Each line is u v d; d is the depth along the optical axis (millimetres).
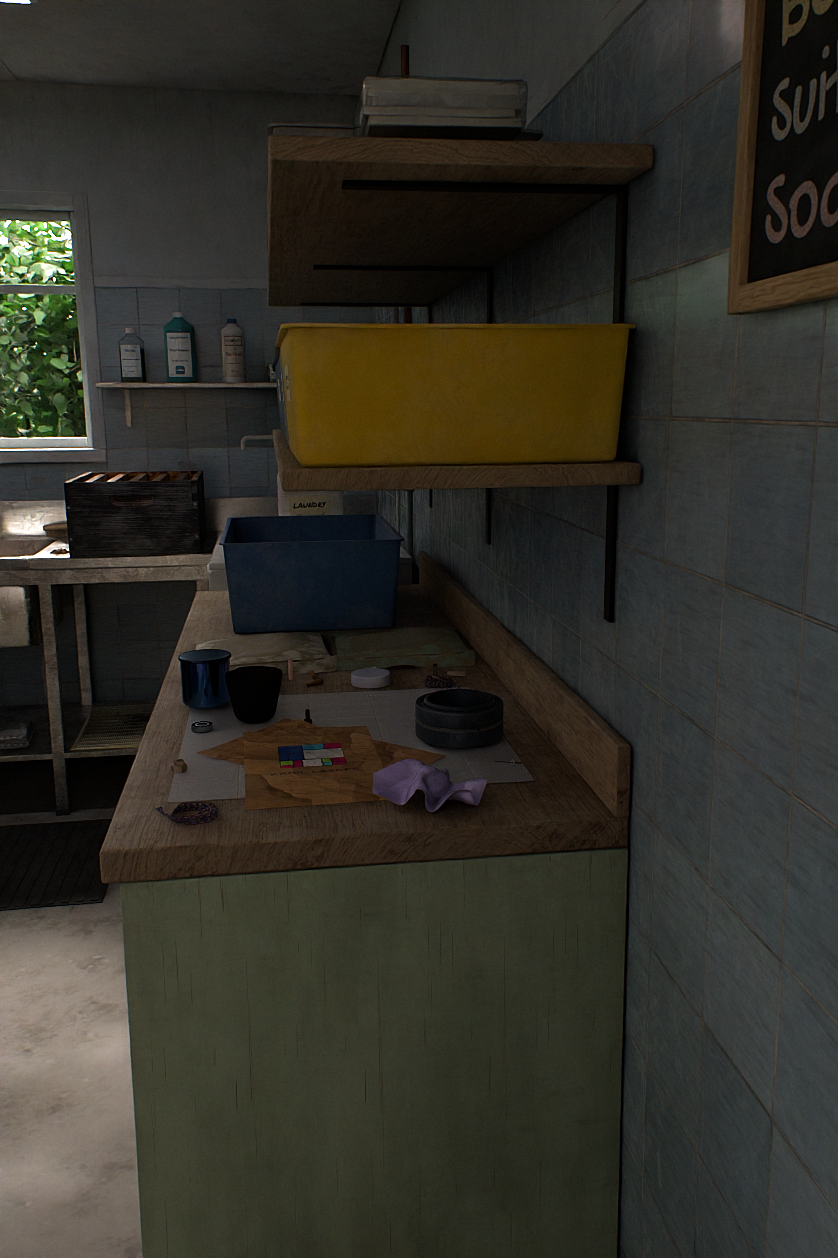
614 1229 1383
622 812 1265
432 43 2518
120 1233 1804
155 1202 1282
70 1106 2124
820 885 834
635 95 1177
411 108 1155
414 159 1083
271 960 1240
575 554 1467
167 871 1200
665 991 1184
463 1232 1352
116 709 4054
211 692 1705
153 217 3865
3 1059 2278
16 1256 1763
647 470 1176
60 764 3567
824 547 808
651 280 1146
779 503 876
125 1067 2242
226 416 4037
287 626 2291
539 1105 1331
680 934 1132
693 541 1056
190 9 3036
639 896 1257
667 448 1116
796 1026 884
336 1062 1279
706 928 1062
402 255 1764
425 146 1082
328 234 1538
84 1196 1888
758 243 871
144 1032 1236
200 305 3944
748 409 926
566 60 1421
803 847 858
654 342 1143
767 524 898
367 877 1236
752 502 924
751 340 916
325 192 1231
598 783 1327
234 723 1643
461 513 2332
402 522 3388
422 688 1841
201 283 3926
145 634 4161
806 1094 873
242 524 2729
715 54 972
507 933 1276
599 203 1312
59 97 3746
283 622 2287
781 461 870
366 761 1457
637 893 1264
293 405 1180
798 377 838
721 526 989
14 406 4854
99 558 3433
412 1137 1314
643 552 1198
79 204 3816
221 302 3952
